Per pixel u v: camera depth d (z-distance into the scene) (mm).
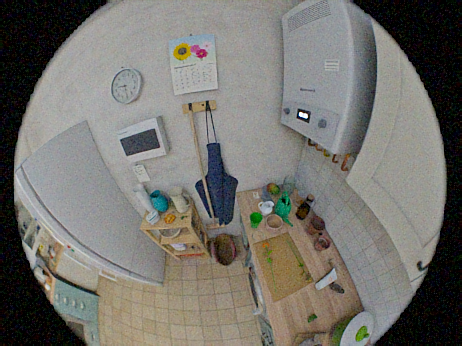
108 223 607
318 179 760
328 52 179
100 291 670
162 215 875
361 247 368
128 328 423
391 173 126
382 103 99
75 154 352
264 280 514
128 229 828
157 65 392
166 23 225
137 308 719
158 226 794
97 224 495
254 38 367
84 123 389
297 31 223
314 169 790
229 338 595
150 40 274
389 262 155
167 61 393
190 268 1284
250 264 919
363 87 171
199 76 479
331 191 641
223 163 866
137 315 638
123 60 293
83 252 302
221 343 540
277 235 724
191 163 821
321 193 741
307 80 346
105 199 624
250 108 648
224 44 385
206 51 393
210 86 524
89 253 346
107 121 485
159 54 352
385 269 162
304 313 318
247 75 518
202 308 890
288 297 415
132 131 522
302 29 194
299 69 356
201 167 788
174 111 585
